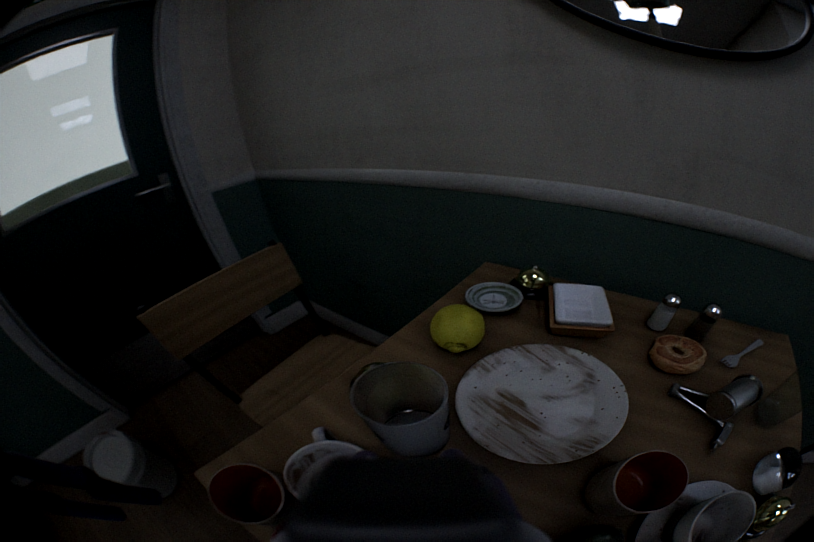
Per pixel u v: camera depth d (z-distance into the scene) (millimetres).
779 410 175
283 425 305
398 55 485
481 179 574
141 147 746
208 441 802
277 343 1373
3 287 393
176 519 402
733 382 227
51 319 587
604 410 279
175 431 816
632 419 266
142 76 593
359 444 283
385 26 445
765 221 286
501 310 471
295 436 290
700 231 377
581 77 349
